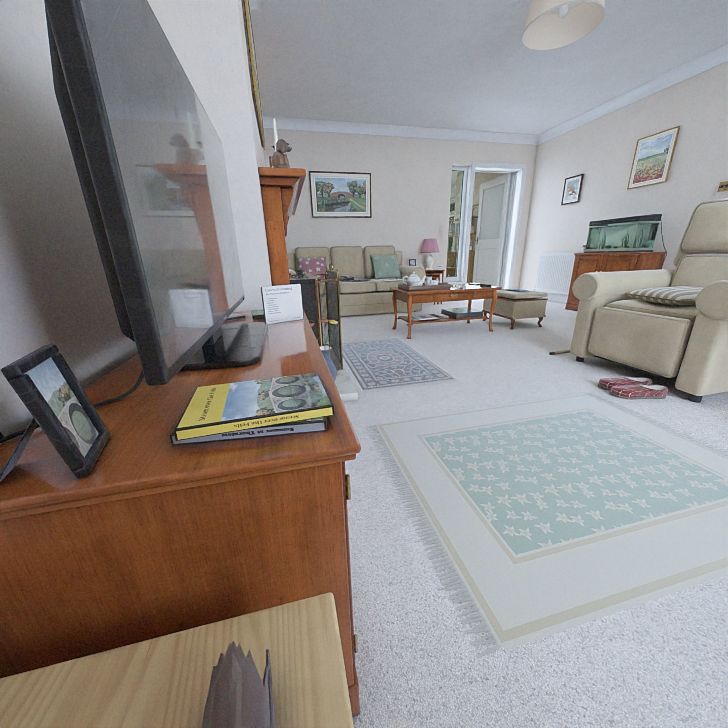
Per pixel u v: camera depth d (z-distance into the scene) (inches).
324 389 18.35
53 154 24.69
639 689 22.93
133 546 14.06
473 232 263.41
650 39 107.67
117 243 13.67
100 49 12.59
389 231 193.54
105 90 12.65
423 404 67.29
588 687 23.10
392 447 52.12
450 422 59.37
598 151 162.25
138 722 10.04
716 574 30.77
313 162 172.56
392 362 93.37
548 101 150.40
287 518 15.60
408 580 31.01
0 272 19.02
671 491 41.17
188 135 24.83
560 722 21.42
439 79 129.04
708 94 119.81
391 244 196.24
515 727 21.25
